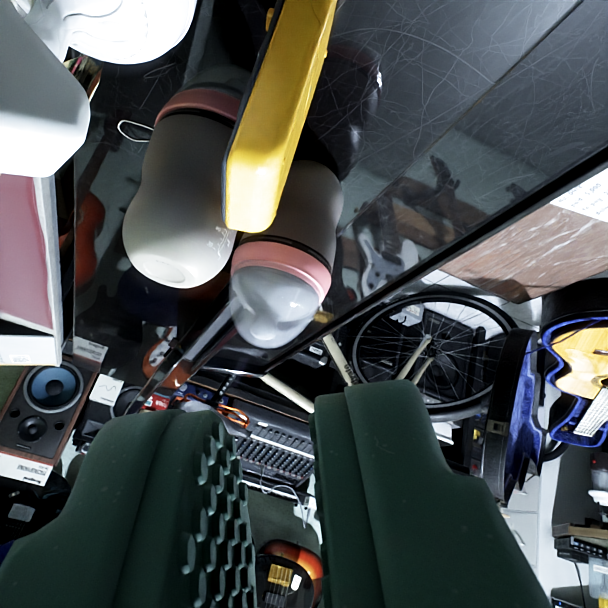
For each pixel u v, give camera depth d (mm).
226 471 61
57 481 2132
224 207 270
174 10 194
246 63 369
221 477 58
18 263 778
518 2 291
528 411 1689
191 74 391
